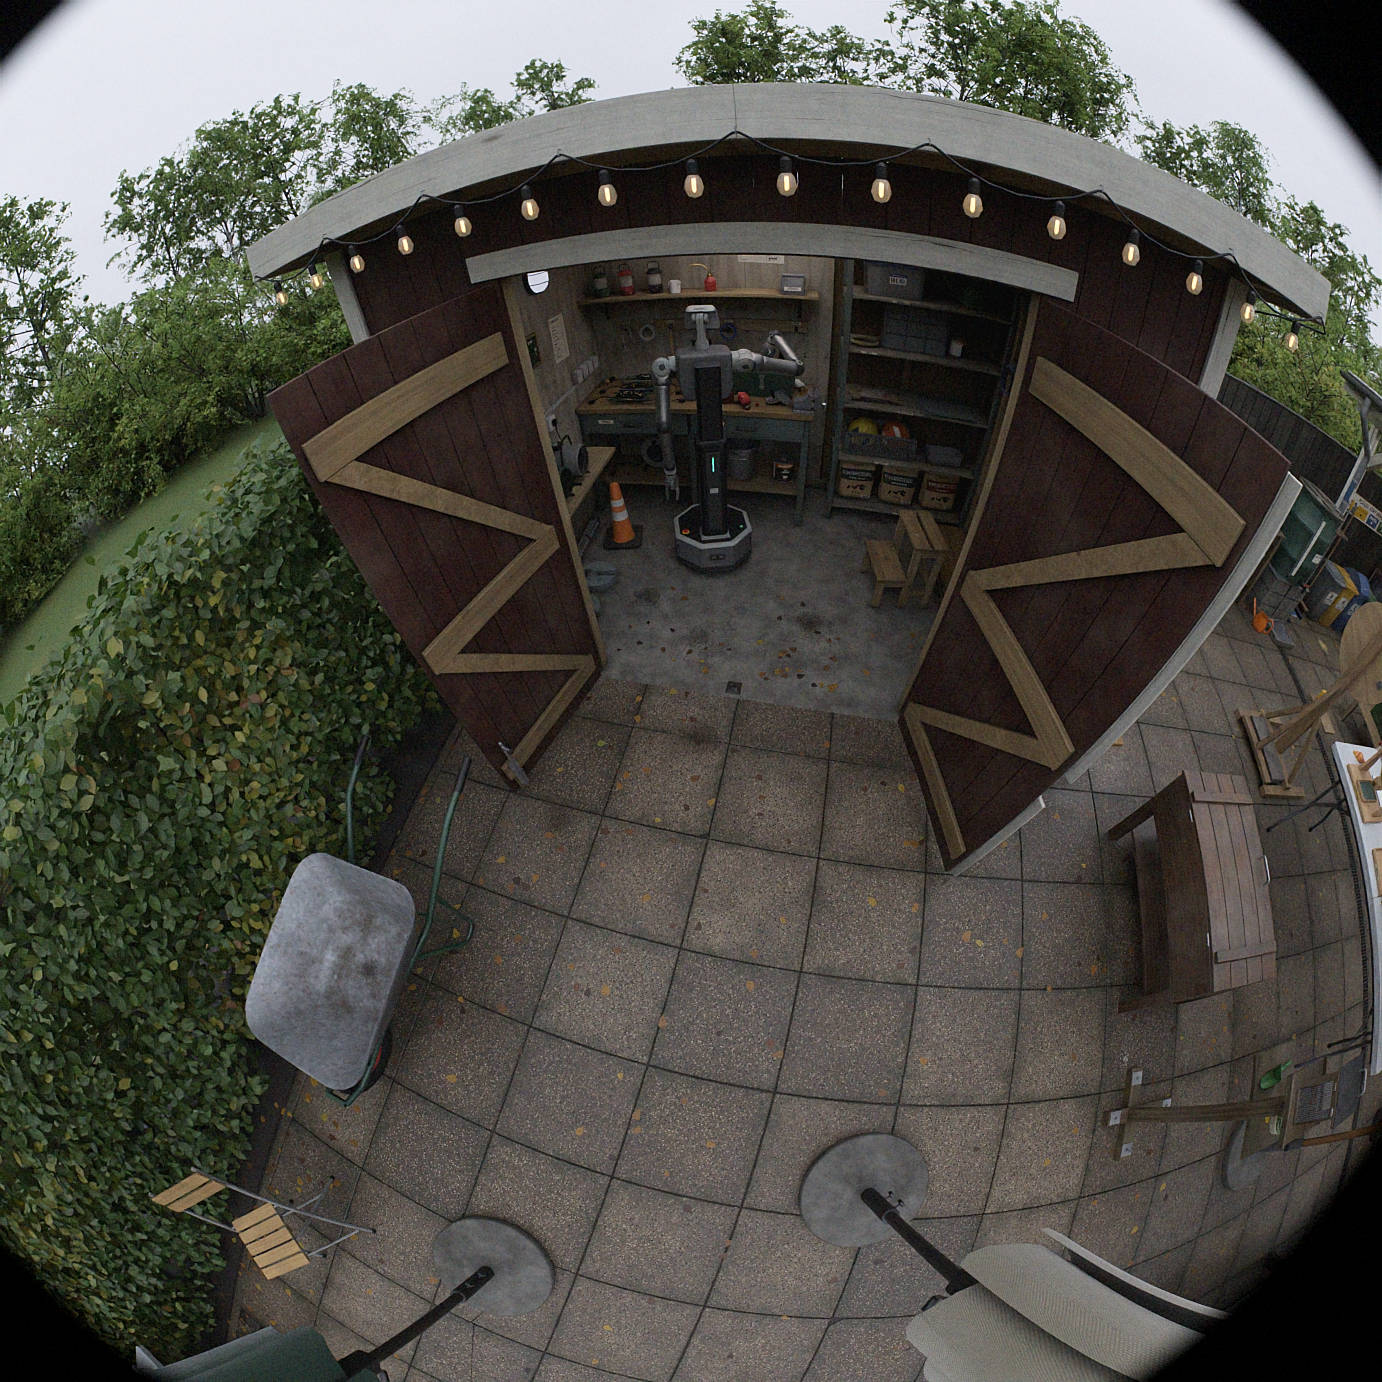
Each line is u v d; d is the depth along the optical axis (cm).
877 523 343.3
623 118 69.5
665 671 277.6
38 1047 42.9
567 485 283.2
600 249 115.5
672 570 331.1
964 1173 102.8
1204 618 62.9
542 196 106.0
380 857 221.0
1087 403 82.5
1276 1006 79.9
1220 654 224.0
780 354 297.7
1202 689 211.8
